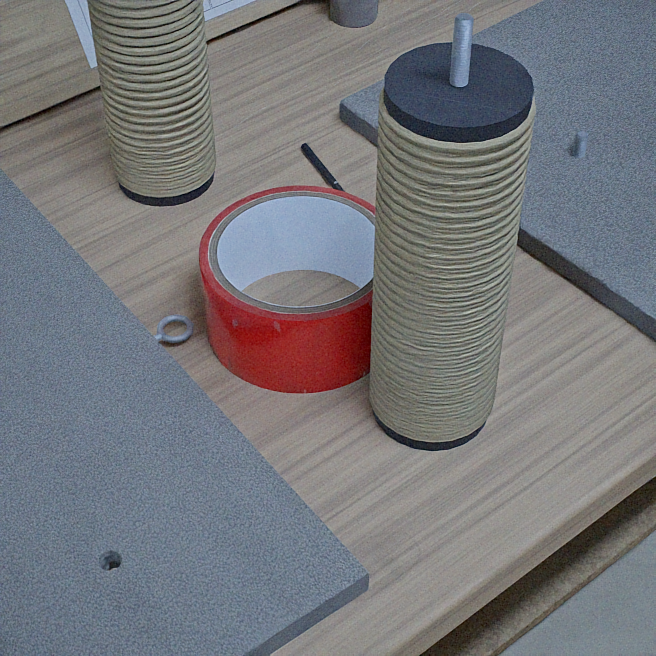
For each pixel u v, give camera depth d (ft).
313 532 1.948
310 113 2.827
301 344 2.126
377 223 1.862
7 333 2.261
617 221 2.464
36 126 2.795
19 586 1.879
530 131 1.715
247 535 1.944
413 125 1.663
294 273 2.446
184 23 2.309
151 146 2.472
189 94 2.422
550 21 2.994
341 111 2.775
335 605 1.888
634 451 2.124
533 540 1.997
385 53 3.002
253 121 2.806
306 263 2.440
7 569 1.900
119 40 2.304
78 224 2.553
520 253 2.486
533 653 4.983
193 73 2.402
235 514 1.973
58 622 1.834
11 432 2.095
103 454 2.060
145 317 2.359
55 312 2.300
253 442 2.141
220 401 2.208
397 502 2.049
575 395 2.215
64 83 2.815
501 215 1.770
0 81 2.782
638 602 5.149
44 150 2.732
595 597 5.167
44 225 2.476
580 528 2.092
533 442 2.139
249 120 2.809
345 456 2.118
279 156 2.713
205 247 2.218
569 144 2.644
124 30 2.286
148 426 2.103
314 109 2.838
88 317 2.290
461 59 1.669
